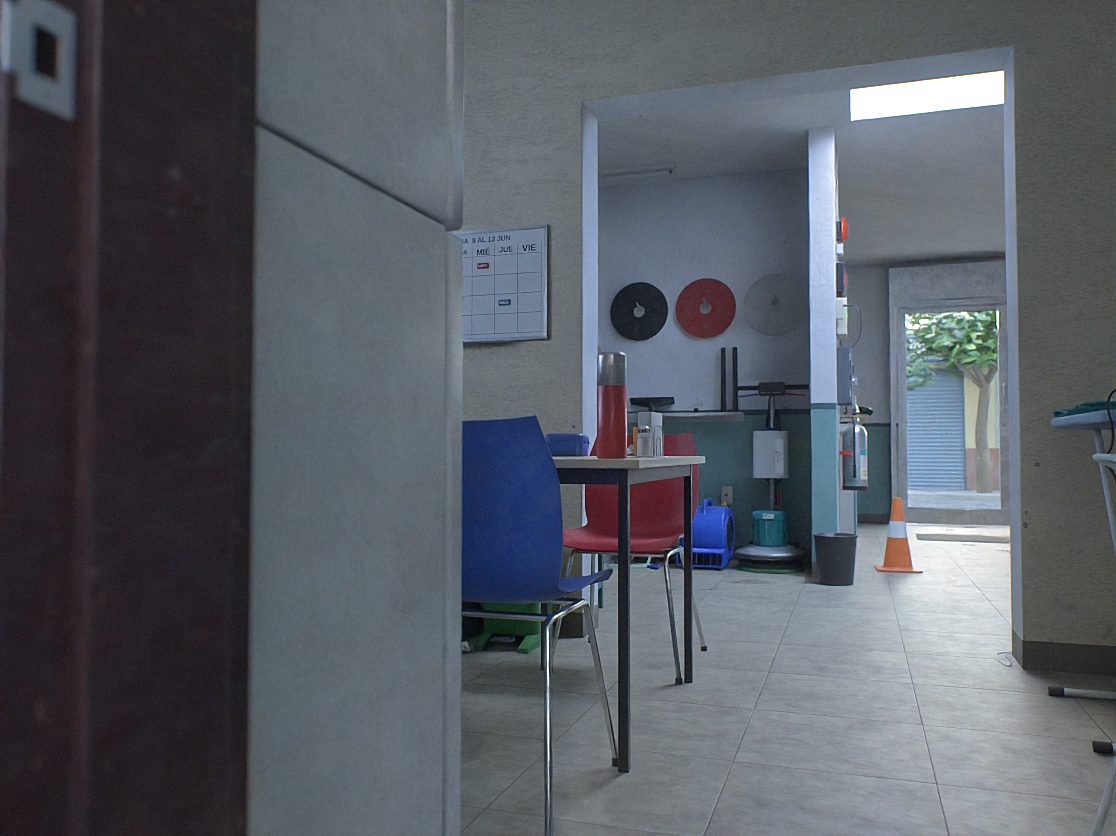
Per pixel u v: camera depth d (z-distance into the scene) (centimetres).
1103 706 263.9
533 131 373.4
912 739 233.6
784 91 356.0
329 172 97.3
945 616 406.3
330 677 96.6
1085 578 303.3
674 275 634.8
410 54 115.4
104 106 51.3
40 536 48.4
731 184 623.7
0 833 46.0
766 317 610.0
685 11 354.2
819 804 190.8
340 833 98.1
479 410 377.6
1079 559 304.1
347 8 101.1
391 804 108.9
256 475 85.0
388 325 109.3
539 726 244.4
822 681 292.1
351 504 100.9
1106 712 257.9
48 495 48.9
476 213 380.7
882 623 389.9
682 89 354.4
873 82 347.2
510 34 378.3
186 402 57.4
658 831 177.1
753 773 209.0
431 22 121.3
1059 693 274.0
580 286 364.7
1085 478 304.3
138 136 53.7
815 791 198.0
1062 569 305.6
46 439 48.8
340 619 98.6
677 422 630.8
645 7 359.6
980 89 500.6
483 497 178.6
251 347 65.4
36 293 48.3
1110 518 253.8
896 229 779.6
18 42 47.3
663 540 296.5
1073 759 218.6
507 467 175.9
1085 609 303.1
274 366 87.8
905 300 900.6
